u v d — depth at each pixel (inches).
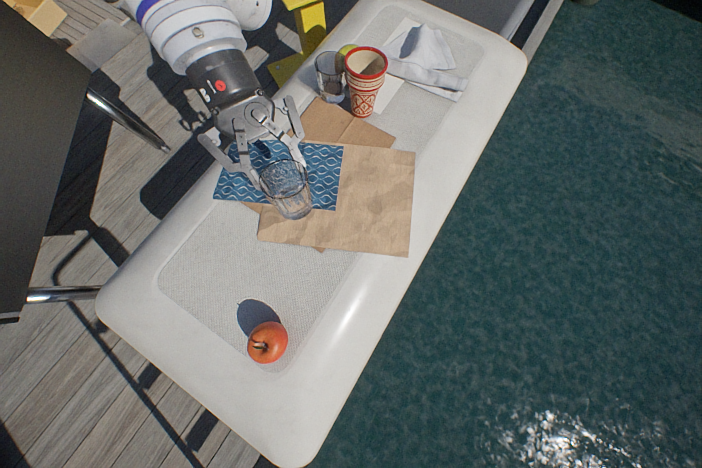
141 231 42.27
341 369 16.38
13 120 23.94
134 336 16.85
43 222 25.78
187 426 34.95
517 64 24.37
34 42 26.03
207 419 34.69
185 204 18.88
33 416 34.53
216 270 16.96
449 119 20.86
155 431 34.21
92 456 33.33
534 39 52.49
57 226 42.34
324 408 15.98
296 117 13.03
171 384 35.97
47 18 53.58
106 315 17.46
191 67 10.38
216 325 15.97
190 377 15.88
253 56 53.69
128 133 47.77
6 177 23.17
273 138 20.02
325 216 17.97
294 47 54.58
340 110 20.70
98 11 56.95
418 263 19.77
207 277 16.82
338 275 16.97
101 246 41.45
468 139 21.28
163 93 50.58
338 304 16.54
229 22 10.42
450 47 23.07
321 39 42.07
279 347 13.87
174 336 15.93
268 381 15.14
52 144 27.04
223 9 10.08
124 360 36.65
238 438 34.10
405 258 18.60
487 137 23.14
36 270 40.20
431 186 19.35
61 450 33.47
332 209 18.07
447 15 24.62
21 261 23.84
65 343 37.20
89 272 40.22
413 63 20.54
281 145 19.55
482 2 28.95
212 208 18.29
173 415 34.77
